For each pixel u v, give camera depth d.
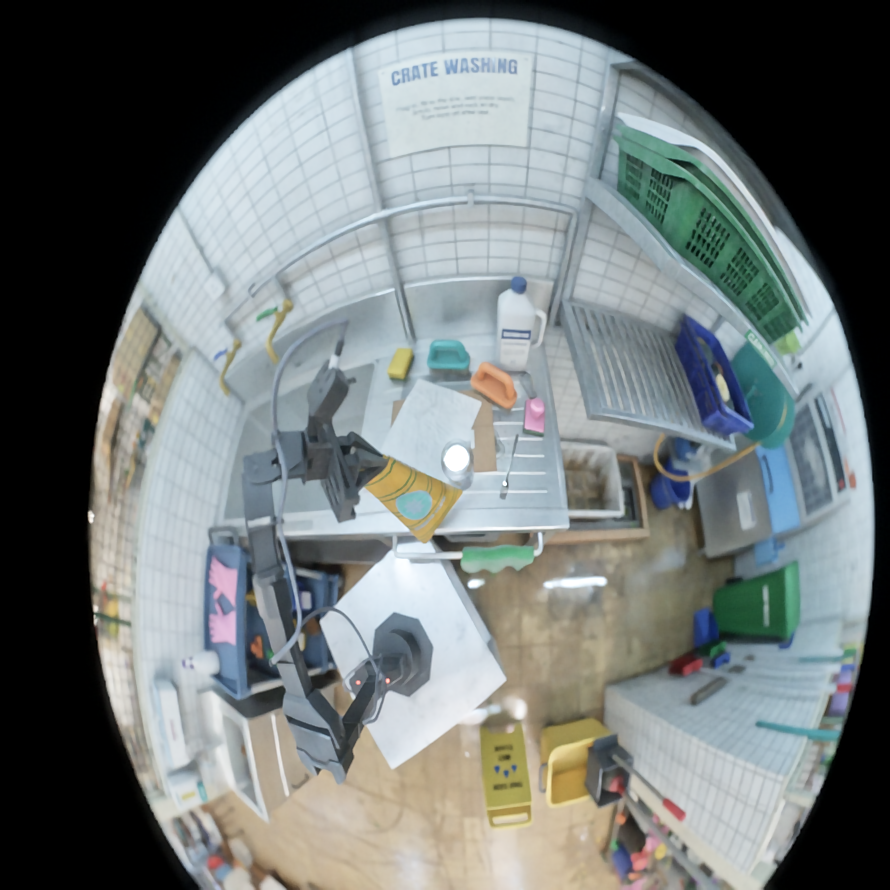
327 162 0.180
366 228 0.394
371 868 0.971
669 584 1.418
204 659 0.432
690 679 0.949
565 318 0.620
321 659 1.108
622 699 1.078
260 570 0.191
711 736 0.447
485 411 0.694
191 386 0.390
